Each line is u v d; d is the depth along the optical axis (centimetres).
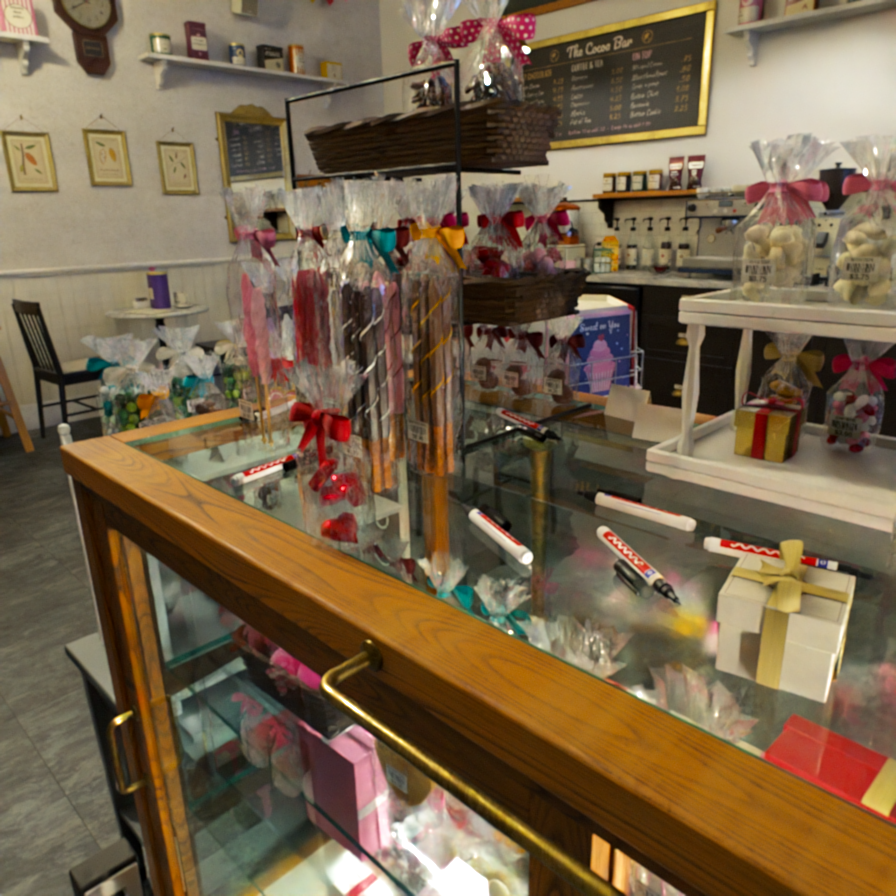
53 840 155.8
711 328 396.1
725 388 398.5
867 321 56.5
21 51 420.1
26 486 368.5
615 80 464.7
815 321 59.3
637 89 455.7
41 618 244.1
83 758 179.6
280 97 551.2
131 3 464.1
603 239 472.7
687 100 435.2
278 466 75.1
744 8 389.3
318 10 559.2
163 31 481.4
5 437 455.0
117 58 464.8
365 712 40.2
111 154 473.3
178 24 487.3
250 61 528.5
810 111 391.5
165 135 496.0
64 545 299.5
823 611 37.7
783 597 37.6
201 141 514.6
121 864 117.9
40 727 191.0
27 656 222.7
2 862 150.7
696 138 438.4
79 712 196.6
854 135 379.6
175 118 498.4
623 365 127.5
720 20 413.0
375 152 84.8
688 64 429.8
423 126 77.6
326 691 42.3
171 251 515.2
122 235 489.1
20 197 441.8
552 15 487.5
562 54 487.2
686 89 434.1
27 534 311.0
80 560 285.8
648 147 461.4
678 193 434.1
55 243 460.8
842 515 58.9
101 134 466.5
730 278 408.4
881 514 56.8
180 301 484.1
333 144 89.2
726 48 414.3
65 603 253.5
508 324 79.7
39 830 158.4
